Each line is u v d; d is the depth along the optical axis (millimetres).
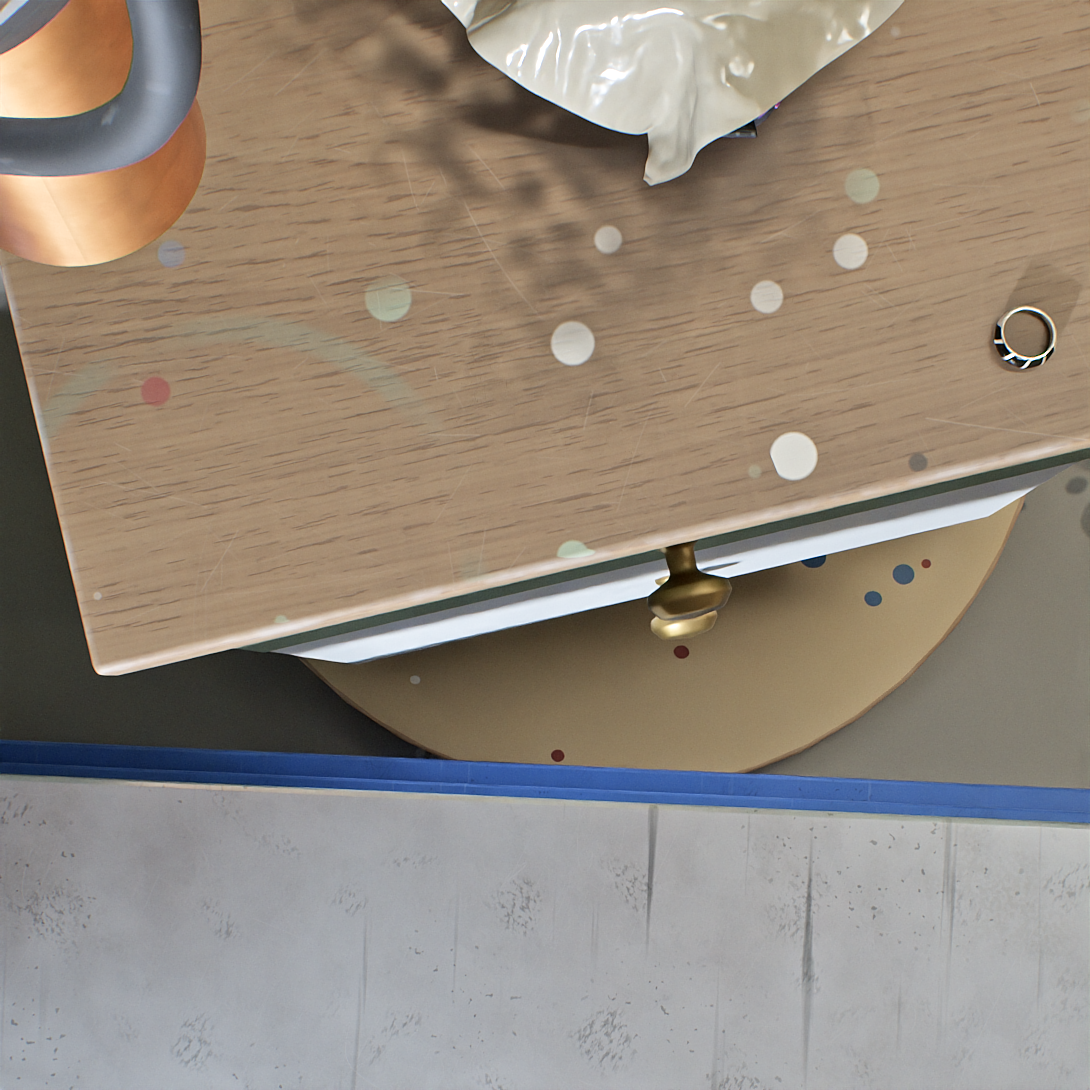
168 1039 655
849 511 814
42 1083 655
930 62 646
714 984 655
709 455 646
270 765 1085
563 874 655
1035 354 646
